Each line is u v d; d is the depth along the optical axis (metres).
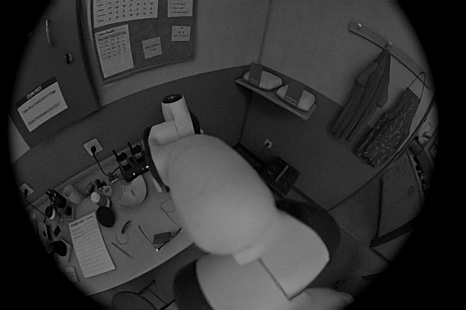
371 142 0.614
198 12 0.551
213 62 0.829
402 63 0.299
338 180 0.970
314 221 0.106
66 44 0.193
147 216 0.484
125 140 0.671
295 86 0.752
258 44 1.017
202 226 0.089
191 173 0.127
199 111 0.998
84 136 0.464
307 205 0.131
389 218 0.703
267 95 0.908
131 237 0.393
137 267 0.301
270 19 0.879
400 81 0.357
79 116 0.346
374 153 0.603
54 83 0.215
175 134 0.371
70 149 0.416
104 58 0.380
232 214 0.090
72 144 0.419
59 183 0.387
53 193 0.300
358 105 0.605
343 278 0.512
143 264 0.320
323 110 0.909
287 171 1.206
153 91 0.657
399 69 0.335
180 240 0.436
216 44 0.758
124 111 0.588
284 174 1.179
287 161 1.377
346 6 0.428
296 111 0.802
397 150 0.475
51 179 0.337
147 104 0.671
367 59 0.505
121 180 0.577
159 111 0.752
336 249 0.083
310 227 0.102
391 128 0.456
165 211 0.520
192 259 0.836
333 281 0.532
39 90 0.170
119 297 0.233
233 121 1.433
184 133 0.378
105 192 0.496
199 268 0.099
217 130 1.311
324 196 1.137
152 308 0.254
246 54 0.994
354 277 0.456
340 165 0.923
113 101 0.518
